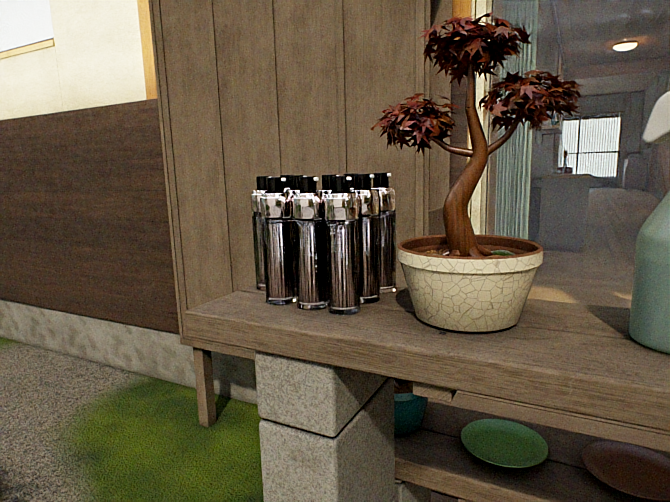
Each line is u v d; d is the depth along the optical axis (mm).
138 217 2702
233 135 1913
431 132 477
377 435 607
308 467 518
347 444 524
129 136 2620
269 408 530
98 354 3157
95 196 2853
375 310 534
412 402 731
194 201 2079
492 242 536
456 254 472
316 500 521
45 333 3425
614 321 471
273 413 529
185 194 2098
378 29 1553
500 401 1589
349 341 454
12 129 3142
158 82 2053
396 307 541
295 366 502
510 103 425
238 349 2111
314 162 1756
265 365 522
